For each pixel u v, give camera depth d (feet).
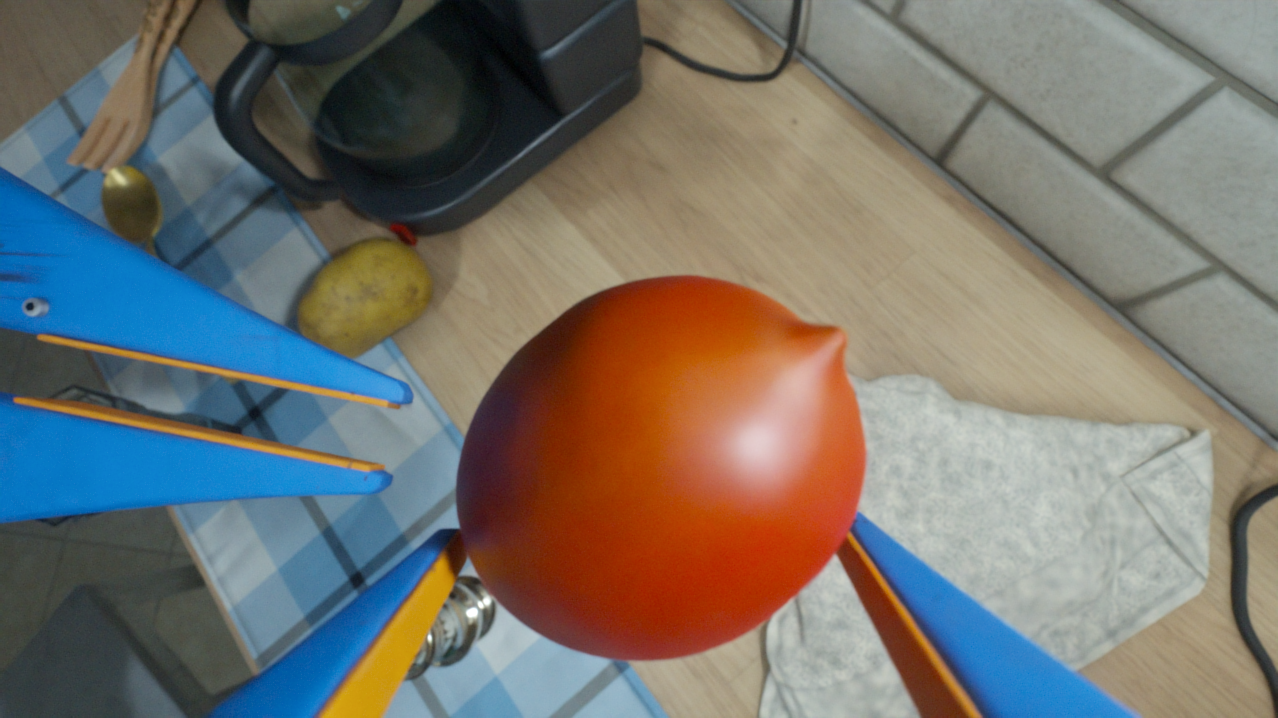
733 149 1.381
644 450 0.186
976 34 0.988
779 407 0.191
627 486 0.187
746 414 0.188
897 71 1.189
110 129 1.634
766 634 1.133
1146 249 1.011
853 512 0.221
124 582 2.130
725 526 0.186
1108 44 0.831
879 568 0.238
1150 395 1.125
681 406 0.188
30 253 0.329
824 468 0.195
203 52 1.717
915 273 1.248
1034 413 1.150
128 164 1.659
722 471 0.183
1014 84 0.995
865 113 1.370
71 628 1.954
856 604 1.031
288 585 1.302
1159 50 0.787
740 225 1.334
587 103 1.333
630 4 1.159
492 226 1.434
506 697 1.178
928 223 1.268
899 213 1.283
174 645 4.384
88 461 0.310
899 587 0.222
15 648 4.580
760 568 0.195
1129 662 1.034
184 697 1.882
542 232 1.409
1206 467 1.028
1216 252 0.916
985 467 1.017
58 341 0.323
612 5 1.143
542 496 0.206
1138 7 0.772
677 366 0.194
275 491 0.310
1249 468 1.073
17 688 1.935
